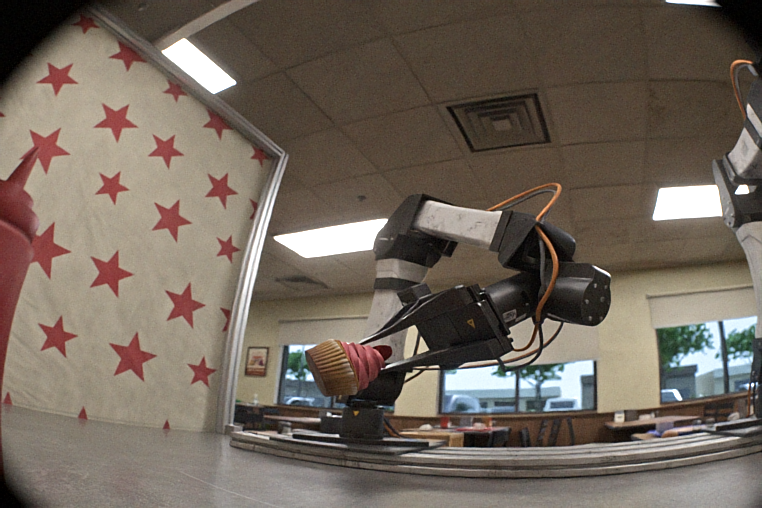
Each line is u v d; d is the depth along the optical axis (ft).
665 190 8.825
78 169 1.811
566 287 1.238
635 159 8.003
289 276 17.434
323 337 18.357
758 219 1.405
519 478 1.373
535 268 1.519
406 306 1.439
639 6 3.804
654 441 1.564
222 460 1.410
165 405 2.267
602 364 13.521
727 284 12.522
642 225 11.088
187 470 1.070
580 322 1.216
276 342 19.368
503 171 9.160
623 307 14.050
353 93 6.791
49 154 1.593
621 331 13.725
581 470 1.300
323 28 5.105
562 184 9.460
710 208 9.271
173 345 2.444
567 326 14.563
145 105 2.236
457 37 5.266
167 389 2.317
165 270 2.465
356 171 9.481
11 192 0.350
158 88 2.318
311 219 12.027
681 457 1.164
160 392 2.258
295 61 5.875
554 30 4.807
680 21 3.804
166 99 2.411
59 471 0.607
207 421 2.562
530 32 4.948
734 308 11.983
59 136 1.635
